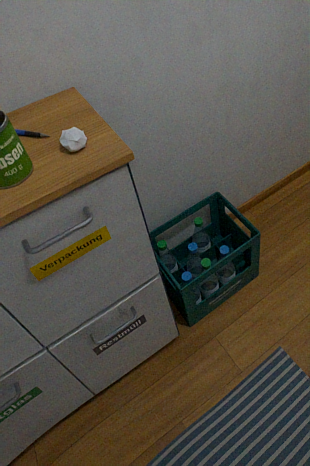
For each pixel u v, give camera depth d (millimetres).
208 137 1214
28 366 821
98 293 832
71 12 750
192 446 1031
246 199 1586
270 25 1110
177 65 982
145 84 953
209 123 1180
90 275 782
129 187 710
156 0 848
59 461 1031
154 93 985
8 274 645
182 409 1105
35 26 723
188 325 1289
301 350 1209
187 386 1151
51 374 895
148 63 925
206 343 1244
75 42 789
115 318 930
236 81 1151
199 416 1089
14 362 784
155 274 932
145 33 876
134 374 1184
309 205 1627
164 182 1203
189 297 1153
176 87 1019
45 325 780
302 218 1580
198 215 1429
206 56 1025
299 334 1246
